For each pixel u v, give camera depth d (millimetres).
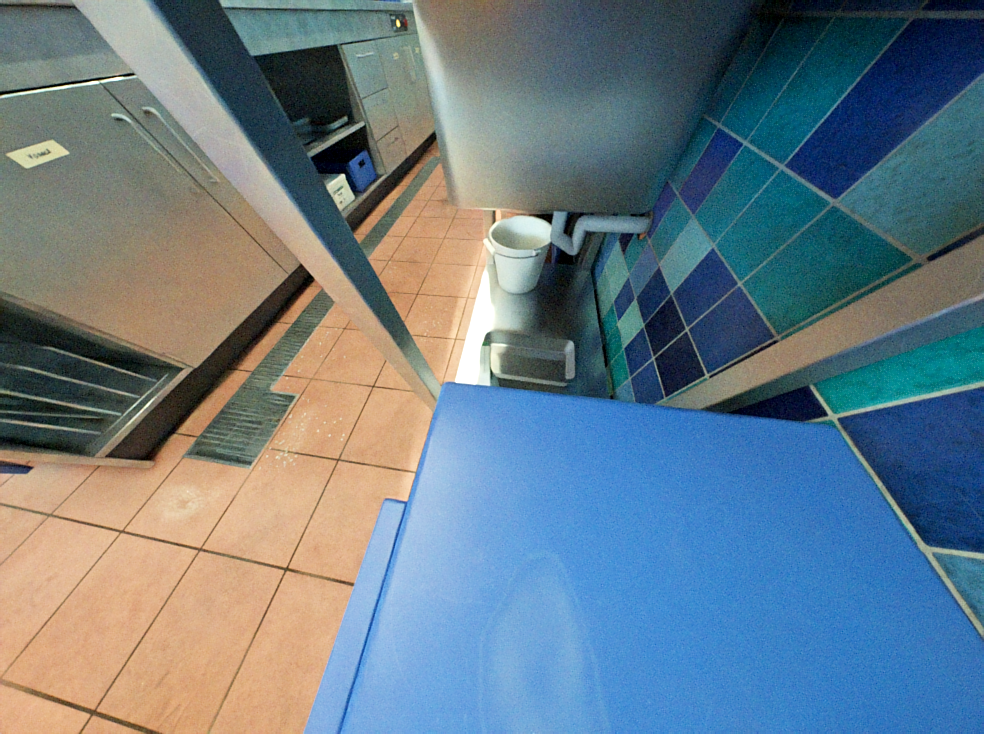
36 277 548
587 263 946
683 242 455
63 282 581
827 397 225
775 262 285
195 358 836
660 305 508
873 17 221
